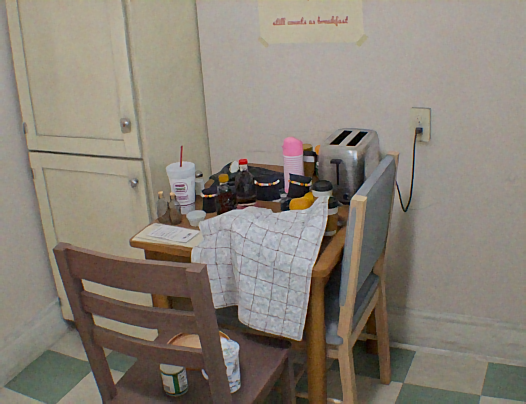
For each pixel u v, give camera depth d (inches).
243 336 78.45
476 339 97.31
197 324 56.72
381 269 88.05
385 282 101.16
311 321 73.40
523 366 94.98
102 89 88.17
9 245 99.19
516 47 80.22
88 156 93.60
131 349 61.87
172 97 93.81
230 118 101.93
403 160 92.70
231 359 66.77
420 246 96.45
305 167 91.48
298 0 90.21
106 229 97.40
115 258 56.85
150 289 56.53
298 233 70.76
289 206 80.93
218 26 96.93
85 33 85.97
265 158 101.96
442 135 88.93
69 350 107.93
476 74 83.83
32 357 104.69
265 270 71.46
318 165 84.95
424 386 93.55
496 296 94.09
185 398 67.87
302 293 70.36
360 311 81.12
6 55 94.38
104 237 98.20
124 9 82.32
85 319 62.96
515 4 78.21
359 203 68.59
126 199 93.50
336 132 88.73
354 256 71.16
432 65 85.93
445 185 91.38
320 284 71.84
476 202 90.31
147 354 61.18
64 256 59.35
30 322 104.22
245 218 72.62
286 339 79.75
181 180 82.77
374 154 85.99
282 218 75.01
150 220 93.17
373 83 90.38
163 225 81.55
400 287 100.37
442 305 98.44
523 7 77.91
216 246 73.18
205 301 55.14
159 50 89.41
